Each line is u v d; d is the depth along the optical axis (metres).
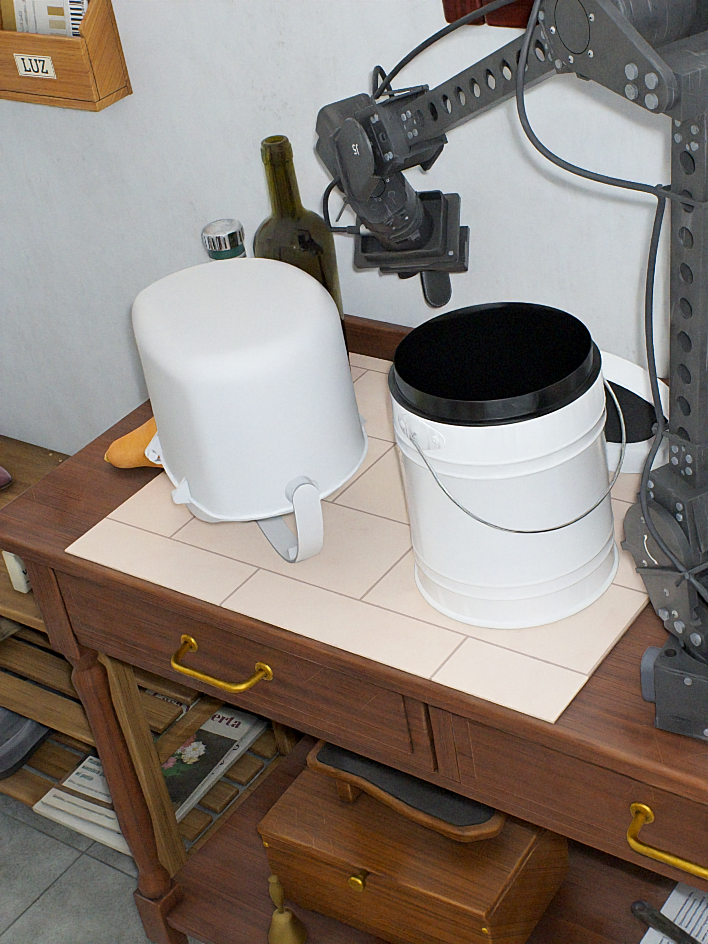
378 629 1.369
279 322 1.324
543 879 1.805
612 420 1.468
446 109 1.317
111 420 2.206
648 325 1.085
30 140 1.979
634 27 0.984
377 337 1.760
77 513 1.603
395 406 1.290
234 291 1.390
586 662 1.293
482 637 1.339
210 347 1.305
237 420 1.307
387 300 1.759
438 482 1.261
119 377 2.139
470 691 1.284
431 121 1.282
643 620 1.332
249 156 1.766
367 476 1.576
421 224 1.491
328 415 1.347
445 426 1.244
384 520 1.507
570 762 1.283
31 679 2.424
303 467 1.347
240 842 2.008
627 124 1.455
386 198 1.432
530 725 1.250
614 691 1.264
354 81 1.619
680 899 1.829
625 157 1.475
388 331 1.745
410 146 1.339
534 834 1.763
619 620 1.332
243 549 1.501
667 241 1.498
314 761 1.831
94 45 1.756
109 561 1.517
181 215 1.887
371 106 1.338
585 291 1.588
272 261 1.433
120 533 1.555
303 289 1.372
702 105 0.954
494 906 1.697
